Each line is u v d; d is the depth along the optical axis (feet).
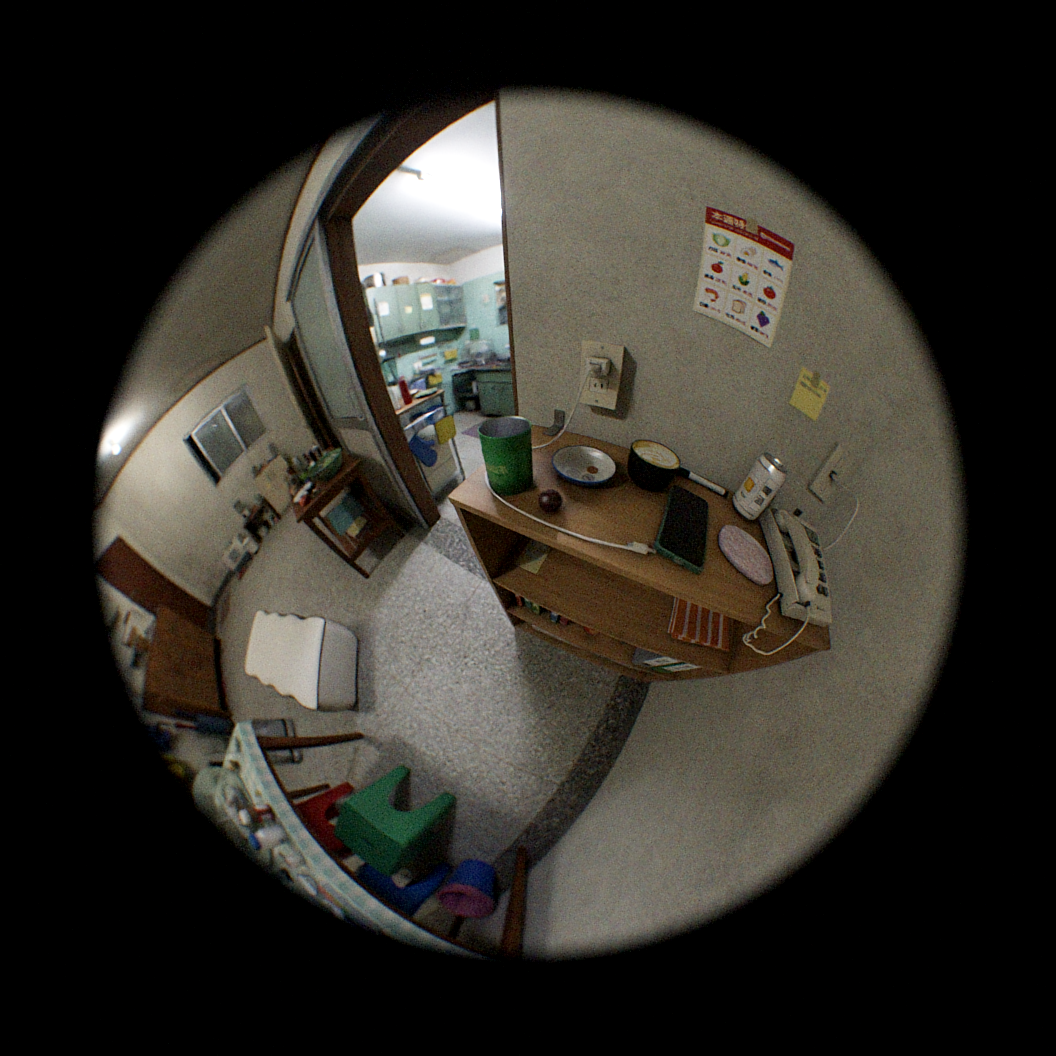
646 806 0.581
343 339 1.469
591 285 0.648
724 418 0.817
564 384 1.239
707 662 1.123
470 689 2.732
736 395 0.678
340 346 1.514
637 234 0.284
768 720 0.383
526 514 0.910
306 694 1.323
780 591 0.514
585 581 1.735
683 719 1.223
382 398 2.601
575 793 1.433
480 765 1.825
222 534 2.828
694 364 0.721
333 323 1.198
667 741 1.169
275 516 5.760
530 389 1.382
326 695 1.583
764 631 0.842
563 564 1.852
